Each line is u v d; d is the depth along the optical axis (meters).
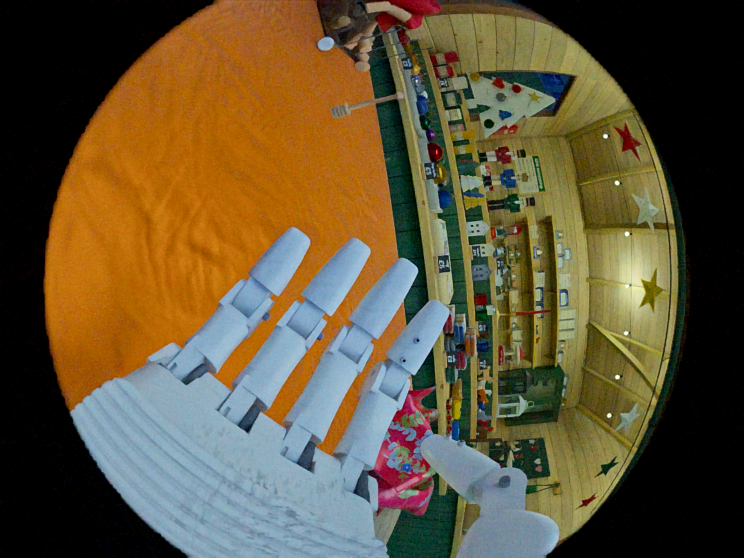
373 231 0.515
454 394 1.194
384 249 0.566
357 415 0.095
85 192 0.090
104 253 0.109
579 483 1.649
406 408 0.442
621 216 1.984
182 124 0.155
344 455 0.083
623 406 1.989
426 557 1.287
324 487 0.062
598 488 1.390
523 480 0.053
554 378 2.730
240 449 0.056
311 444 0.078
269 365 0.086
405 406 0.442
